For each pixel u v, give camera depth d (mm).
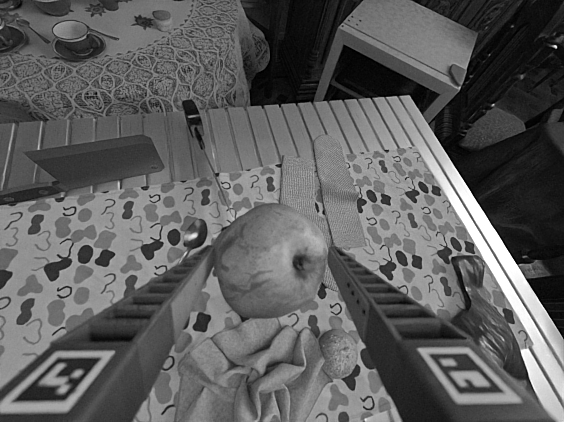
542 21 845
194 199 500
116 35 795
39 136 503
